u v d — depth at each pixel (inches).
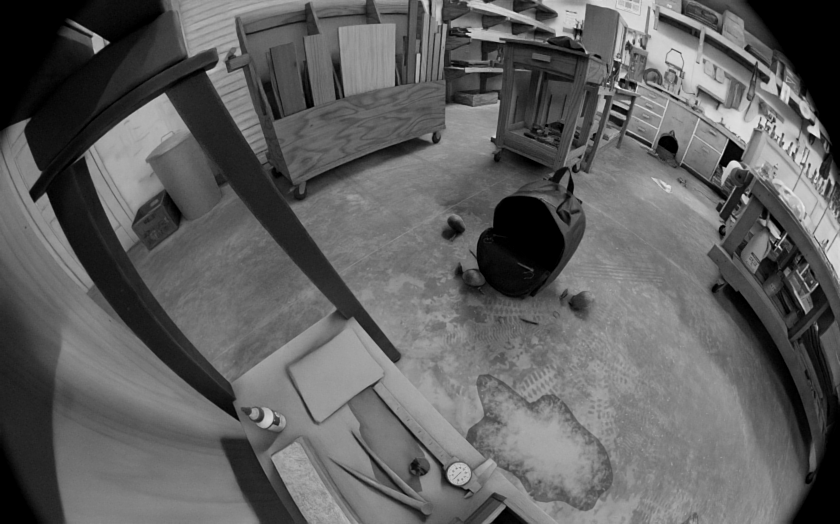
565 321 33.60
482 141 74.33
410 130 62.71
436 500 11.77
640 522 15.13
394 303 36.93
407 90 53.37
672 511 14.17
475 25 85.43
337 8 35.17
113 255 5.70
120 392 8.31
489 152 68.48
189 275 43.45
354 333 18.45
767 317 19.59
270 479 12.26
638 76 81.77
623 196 55.52
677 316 31.98
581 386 27.61
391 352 28.89
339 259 42.94
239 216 55.03
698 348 27.58
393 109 55.03
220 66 43.92
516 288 33.78
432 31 42.97
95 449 4.21
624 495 18.13
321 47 33.60
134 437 7.51
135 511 4.20
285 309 37.05
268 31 31.52
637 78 83.23
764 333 24.59
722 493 11.46
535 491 20.92
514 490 11.70
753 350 23.52
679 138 74.00
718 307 31.71
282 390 16.07
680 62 52.75
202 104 5.53
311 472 11.56
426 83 54.92
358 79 44.18
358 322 20.69
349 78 42.75
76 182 3.08
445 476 12.63
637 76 82.30
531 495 20.72
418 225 47.44
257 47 33.08
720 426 18.47
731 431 16.95
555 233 33.51
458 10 67.42
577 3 72.69
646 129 87.75
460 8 66.10
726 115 47.66
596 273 38.79
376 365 16.89
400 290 38.31
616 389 26.63
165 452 9.32
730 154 57.59
